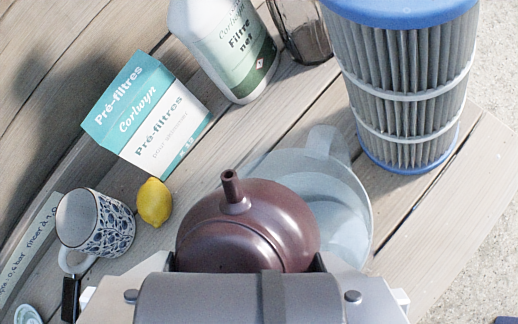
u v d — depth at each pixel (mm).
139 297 99
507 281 1045
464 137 470
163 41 609
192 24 422
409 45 254
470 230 431
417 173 468
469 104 479
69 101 547
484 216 430
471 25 243
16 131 503
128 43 563
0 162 507
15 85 462
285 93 571
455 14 211
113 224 521
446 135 405
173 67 603
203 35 438
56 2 437
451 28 239
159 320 94
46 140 554
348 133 521
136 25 553
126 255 567
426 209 457
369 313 124
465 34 244
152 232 566
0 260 558
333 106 540
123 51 565
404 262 445
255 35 507
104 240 511
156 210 527
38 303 594
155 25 577
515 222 1096
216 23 439
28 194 582
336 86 549
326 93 550
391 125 373
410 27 220
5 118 477
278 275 109
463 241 429
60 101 535
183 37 437
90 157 589
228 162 563
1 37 403
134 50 579
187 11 415
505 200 426
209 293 101
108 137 460
